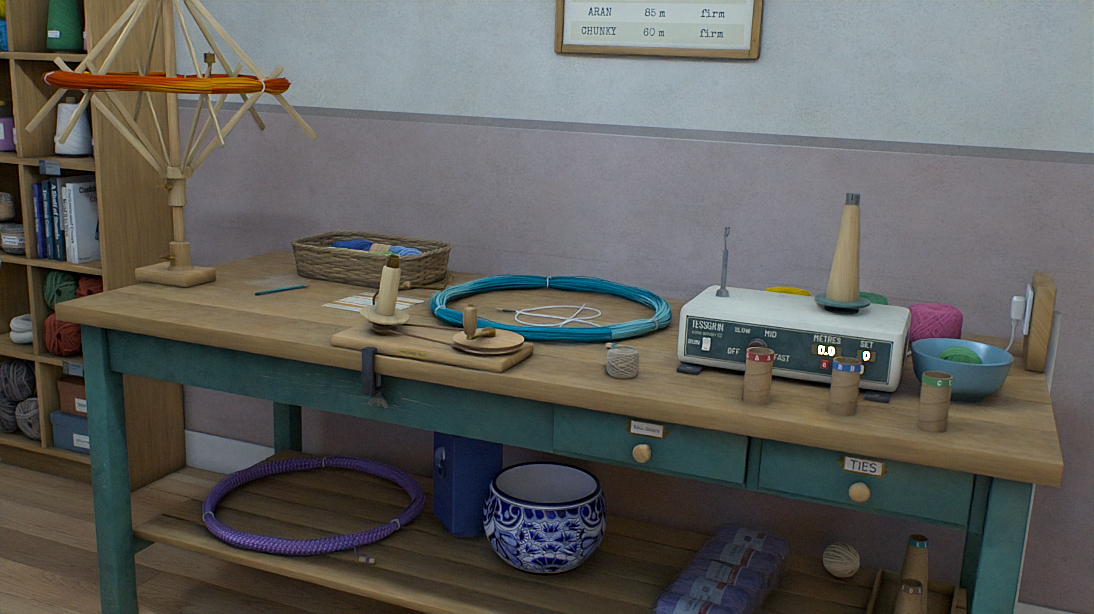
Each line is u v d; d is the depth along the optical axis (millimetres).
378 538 2280
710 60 2376
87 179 2984
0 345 3111
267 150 2901
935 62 2195
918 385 1788
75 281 2956
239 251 3010
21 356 3047
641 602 2075
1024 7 2110
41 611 2385
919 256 2287
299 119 2321
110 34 2234
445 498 2316
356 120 2770
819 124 2312
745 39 2331
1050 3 2091
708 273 2480
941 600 2115
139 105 2485
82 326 2156
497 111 2607
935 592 2147
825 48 2275
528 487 2333
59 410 3095
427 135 2697
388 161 2758
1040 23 2105
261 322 2042
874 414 1625
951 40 2175
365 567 2175
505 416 1826
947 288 2278
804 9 2275
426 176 2722
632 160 2496
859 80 2261
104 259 2842
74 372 2974
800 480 1628
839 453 1595
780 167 2364
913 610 1819
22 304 3293
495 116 2612
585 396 1704
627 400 1676
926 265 2285
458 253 2732
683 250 2493
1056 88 2118
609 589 2122
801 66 2302
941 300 2288
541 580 2148
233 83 2105
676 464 1704
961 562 2387
